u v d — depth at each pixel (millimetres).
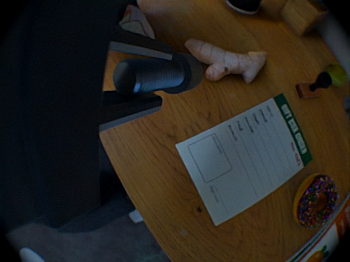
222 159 257
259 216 242
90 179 54
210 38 298
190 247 233
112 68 284
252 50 296
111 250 895
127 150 259
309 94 263
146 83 83
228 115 271
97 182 58
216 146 261
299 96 278
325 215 195
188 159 257
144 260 888
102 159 814
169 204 246
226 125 267
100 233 916
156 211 244
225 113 271
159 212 243
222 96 277
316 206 225
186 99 275
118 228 927
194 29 302
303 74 291
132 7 237
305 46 307
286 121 270
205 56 257
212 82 281
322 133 268
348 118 274
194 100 274
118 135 263
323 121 273
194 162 256
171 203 246
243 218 242
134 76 79
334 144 265
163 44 86
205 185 250
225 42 297
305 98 281
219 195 248
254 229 238
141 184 251
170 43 294
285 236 233
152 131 265
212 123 268
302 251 218
